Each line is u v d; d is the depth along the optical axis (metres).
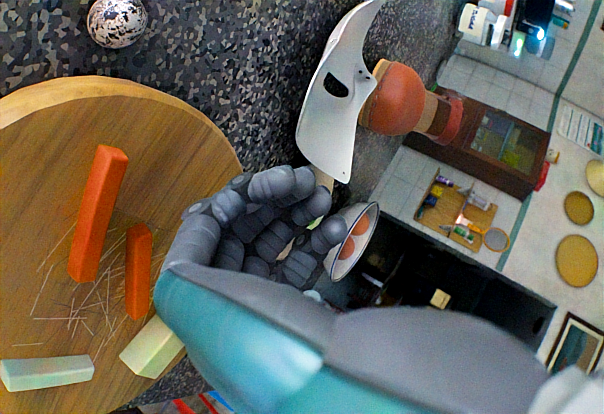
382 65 0.357
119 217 0.143
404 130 0.391
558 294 2.206
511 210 2.587
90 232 0.119
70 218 0.120
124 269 0.159
